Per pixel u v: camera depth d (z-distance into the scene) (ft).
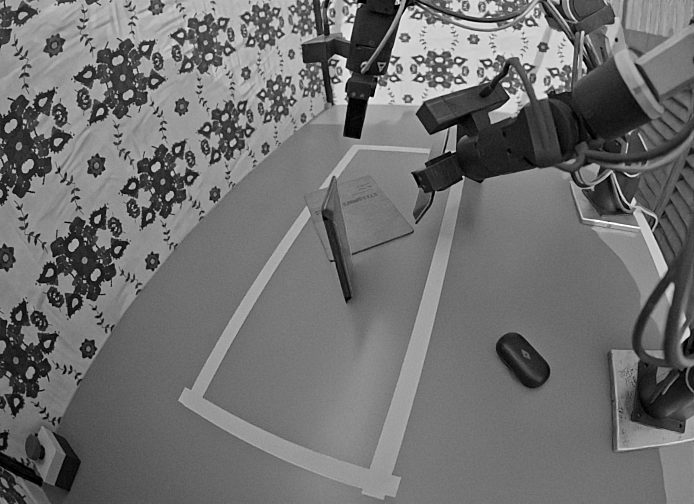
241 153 2.237
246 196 2.101
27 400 0.520
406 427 0.936
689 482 0.507
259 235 1.756
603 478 0.668
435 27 2.646
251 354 1.166
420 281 1.438
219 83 1.820
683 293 0.276
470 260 1.516
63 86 0.716
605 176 1.436
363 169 2.249
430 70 2.980
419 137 2.623
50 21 0.481
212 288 1.450
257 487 0.743
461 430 0.911
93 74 0.870
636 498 0.561
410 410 0.984
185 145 1.663
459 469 0.804
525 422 0.900
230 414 0.952
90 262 1.064
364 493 0.755
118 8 0.841
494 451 0.837
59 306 0.850
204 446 0.833
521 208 1.806
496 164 0.988
